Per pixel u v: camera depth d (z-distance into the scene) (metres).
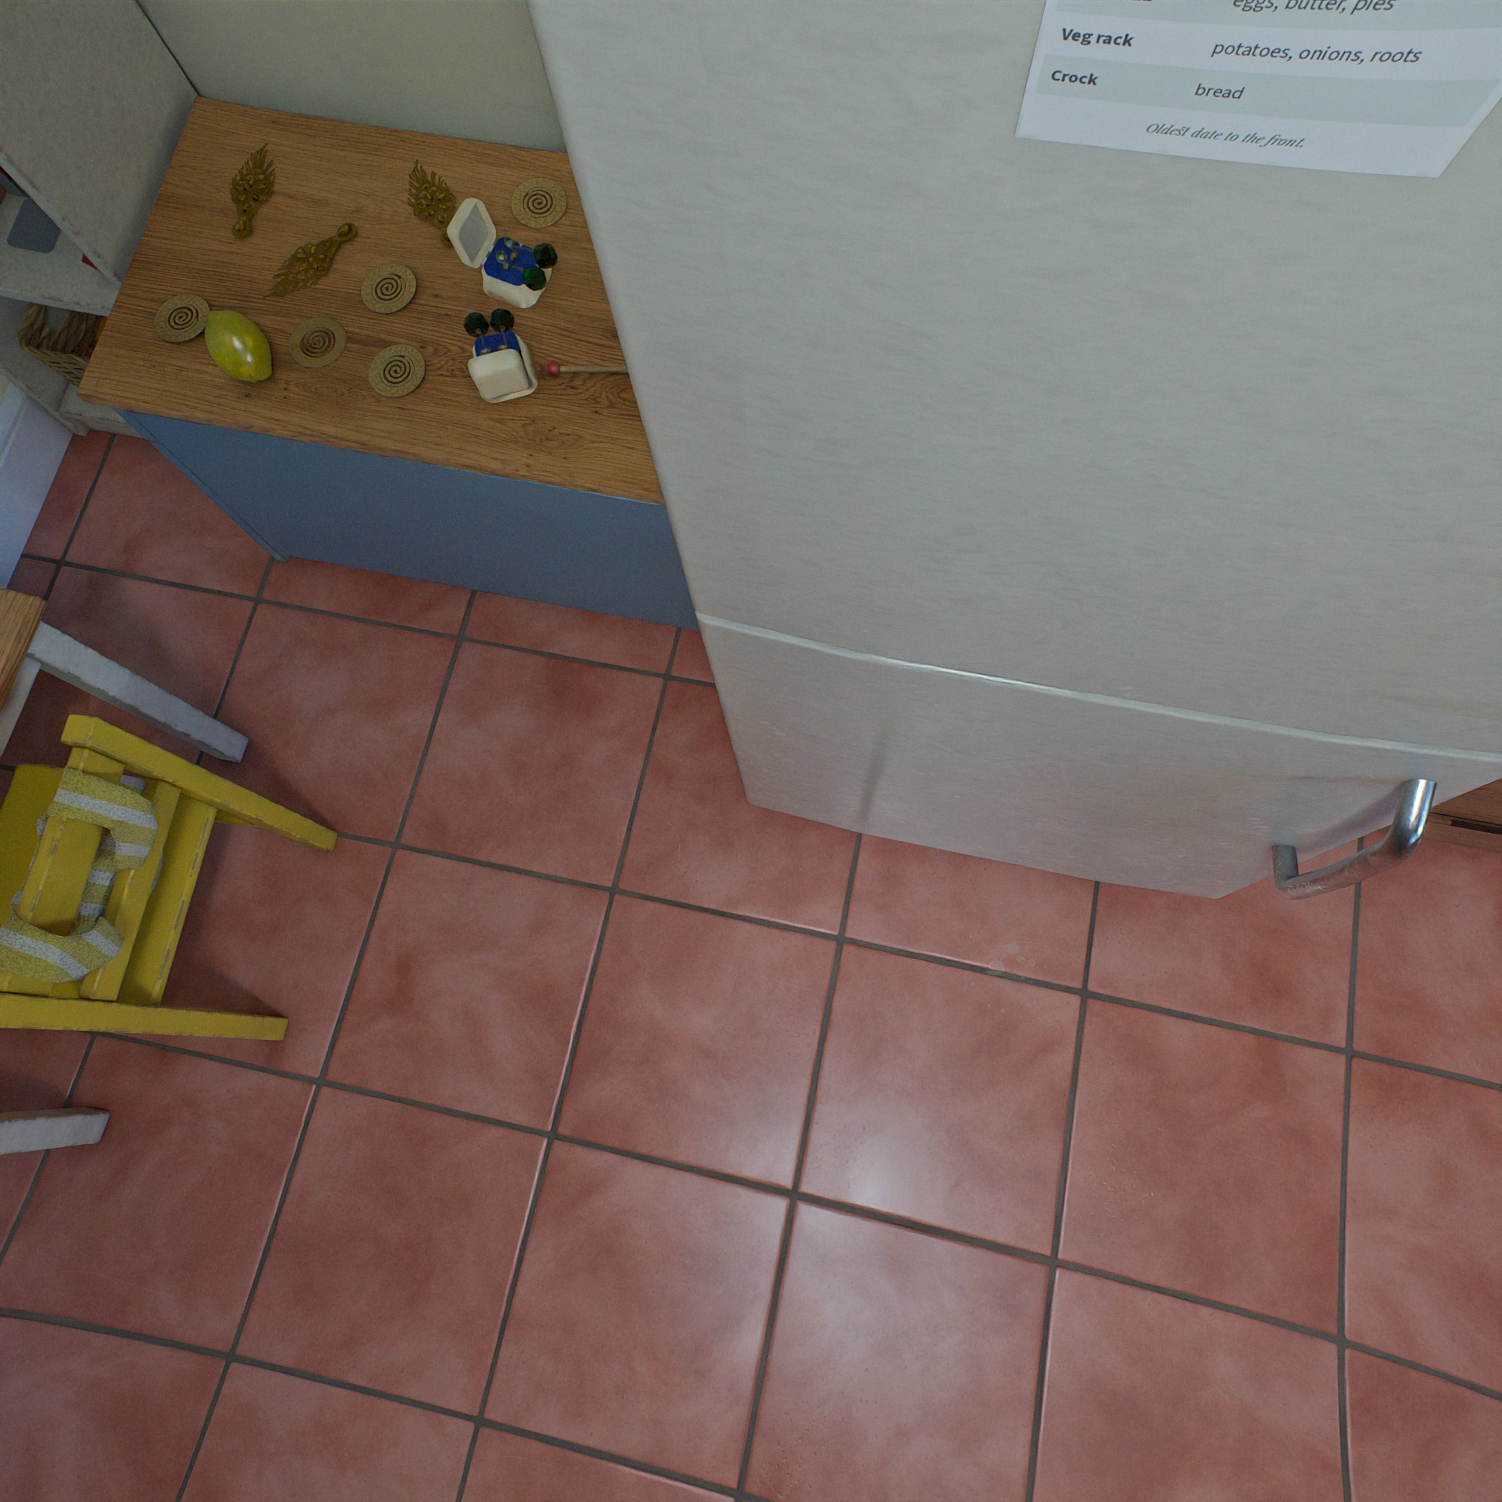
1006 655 0.777
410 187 1.335
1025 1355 1.337
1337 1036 1.415
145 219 1.362
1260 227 0.383
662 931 1.509
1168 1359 1.327
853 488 0.606
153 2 1.337
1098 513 0.575
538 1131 1.448
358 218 1.327
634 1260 1.395
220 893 1.568
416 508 1.406
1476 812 1.236
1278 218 0.378
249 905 1.560
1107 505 0.566
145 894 1.181
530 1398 1.360
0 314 1.615
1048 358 0.468
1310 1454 1.296
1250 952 1.451
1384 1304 1.331
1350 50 0.322
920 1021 1.453
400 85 1.353
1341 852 1.479
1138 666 0.747
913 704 0.917
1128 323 0.439
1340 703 0.736
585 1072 1.463
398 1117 1.464
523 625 1.656
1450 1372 1.311
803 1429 1.331
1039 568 0.645
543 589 1.577
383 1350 1.387
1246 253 0.395
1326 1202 1.363
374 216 1.327
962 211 0.403
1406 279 0.393
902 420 0.533
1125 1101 1.409
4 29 1.167
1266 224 0.382
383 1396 1.375
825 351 0.500
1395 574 0.573
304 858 1.574
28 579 1.732
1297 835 1.055
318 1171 1.452
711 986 1.483
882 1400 1.334
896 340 0.479
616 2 0.363
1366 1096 1.393
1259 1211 1.364
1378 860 0.886
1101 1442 1.308
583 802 1.570
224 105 1.387
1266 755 0.855
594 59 0.386
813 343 0.497
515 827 1.566
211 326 1.216
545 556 1.460
